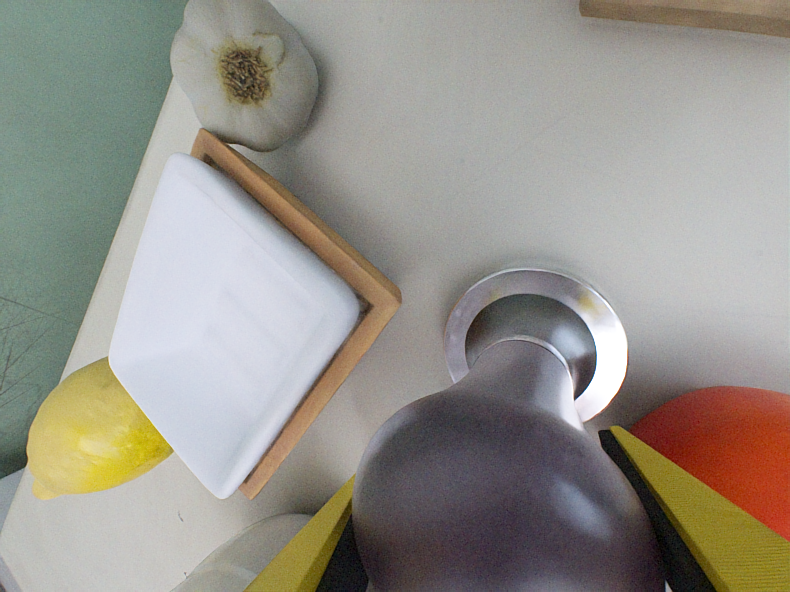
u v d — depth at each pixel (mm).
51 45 261
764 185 92
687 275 102
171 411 154
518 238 120
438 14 117
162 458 181
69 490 163
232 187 116
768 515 68
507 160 116
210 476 145
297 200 143
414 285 140
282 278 139
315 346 103
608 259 110
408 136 129
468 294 120
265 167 159
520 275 112
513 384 57
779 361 98
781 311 95
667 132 98
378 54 128
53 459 155
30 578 430
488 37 112
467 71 116
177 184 119
